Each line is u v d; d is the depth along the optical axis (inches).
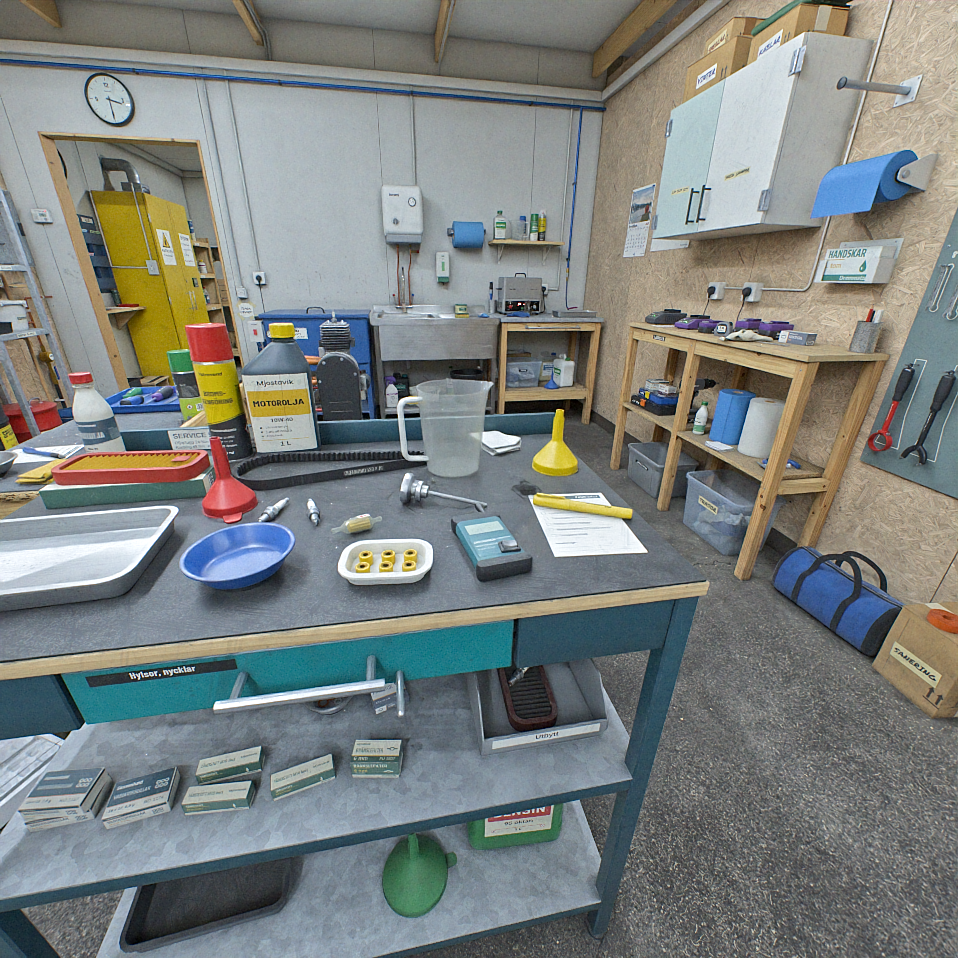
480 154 134.76
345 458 32.25
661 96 107.52
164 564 20.45
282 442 31.59
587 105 134.62
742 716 51.16
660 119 108.51
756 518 70.35
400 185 126.52
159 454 27.96
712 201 77.67
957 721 50.76
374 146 129.17
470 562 20.93
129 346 169.64
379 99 124.98
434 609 17.92
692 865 37.96
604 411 148.24
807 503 75.72
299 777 24.51
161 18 110.48
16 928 21.89
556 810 32.98
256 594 18.62
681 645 21.51
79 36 109.09
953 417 54.37
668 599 19.85
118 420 50.90
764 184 66.78
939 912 35.14
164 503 25.91
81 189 147.68
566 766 26.20
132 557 20.65
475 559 19.99
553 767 26.14
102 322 135.34
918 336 57.49
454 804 24.22
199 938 29.33
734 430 80.91
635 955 32.79
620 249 131.31
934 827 40.74
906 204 58.31
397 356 131.92
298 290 140.68
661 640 21.33
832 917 34.85
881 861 38.29
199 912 30.43
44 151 116.31
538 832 33.74
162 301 167.26
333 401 73.68
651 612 20.42
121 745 26.97
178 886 31.72
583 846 34.50
